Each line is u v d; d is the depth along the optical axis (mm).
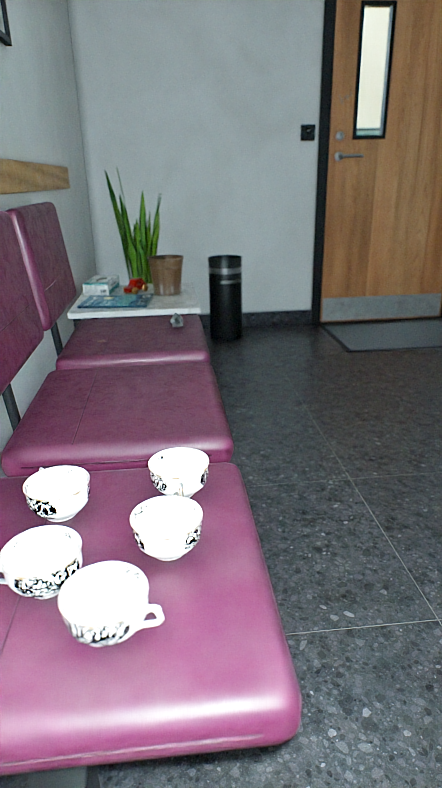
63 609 562
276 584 1286
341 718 965
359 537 1445
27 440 1025
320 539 1441
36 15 2003
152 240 3045
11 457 990
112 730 493
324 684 1030
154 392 1241
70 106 2655
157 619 558
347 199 3258
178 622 595
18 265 1250
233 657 550
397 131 3139
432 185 3275
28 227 1395
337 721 960
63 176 2288
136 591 607
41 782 530
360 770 880
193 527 724
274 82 2980
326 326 3463
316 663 1075
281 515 1547
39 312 1443
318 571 1325
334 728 948
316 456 1868
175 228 3225
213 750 515
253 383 2545
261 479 1734
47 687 522
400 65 3009
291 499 1623
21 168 1613
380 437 1991
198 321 1867
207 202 3186
